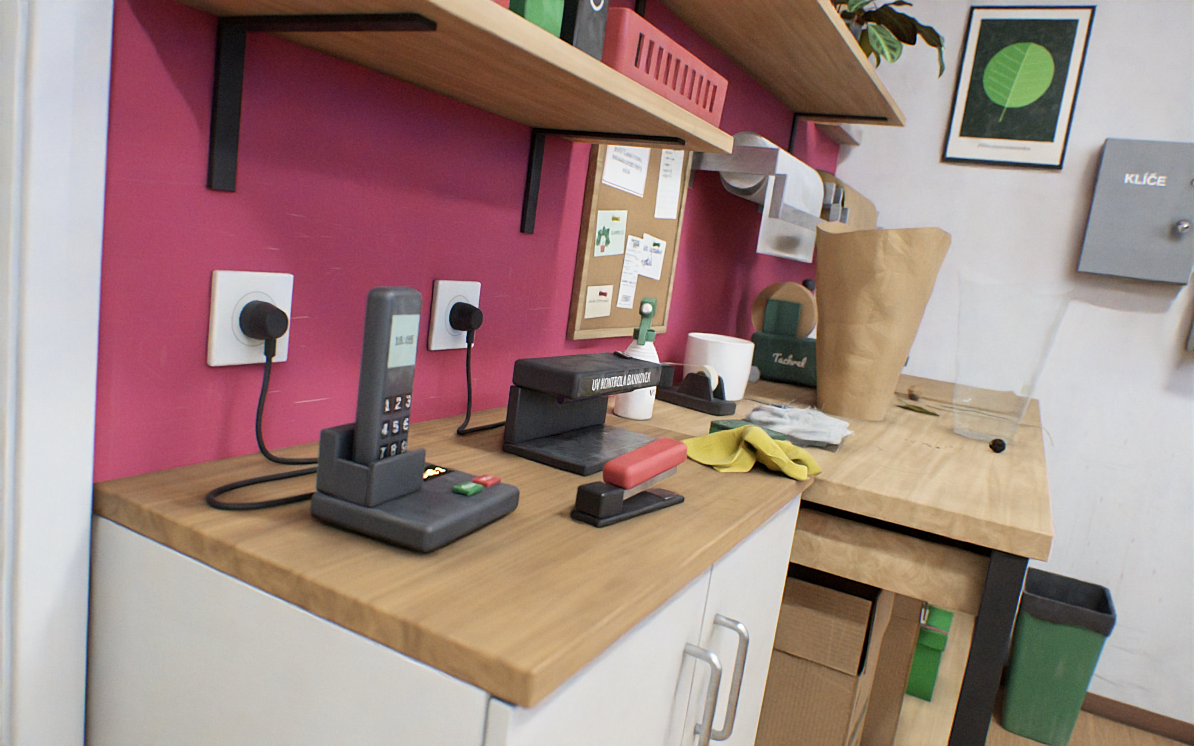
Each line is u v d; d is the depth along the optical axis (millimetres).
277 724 558
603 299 1330
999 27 2336
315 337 823
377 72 827
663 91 892
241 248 726
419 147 903
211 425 734
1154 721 2284
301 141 761
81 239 588
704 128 979
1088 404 2314
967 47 2379
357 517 603
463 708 480
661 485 861
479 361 1082
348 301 854
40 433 591
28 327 572
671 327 1642
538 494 774
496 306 1092
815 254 2567
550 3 663
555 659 475
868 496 1044
